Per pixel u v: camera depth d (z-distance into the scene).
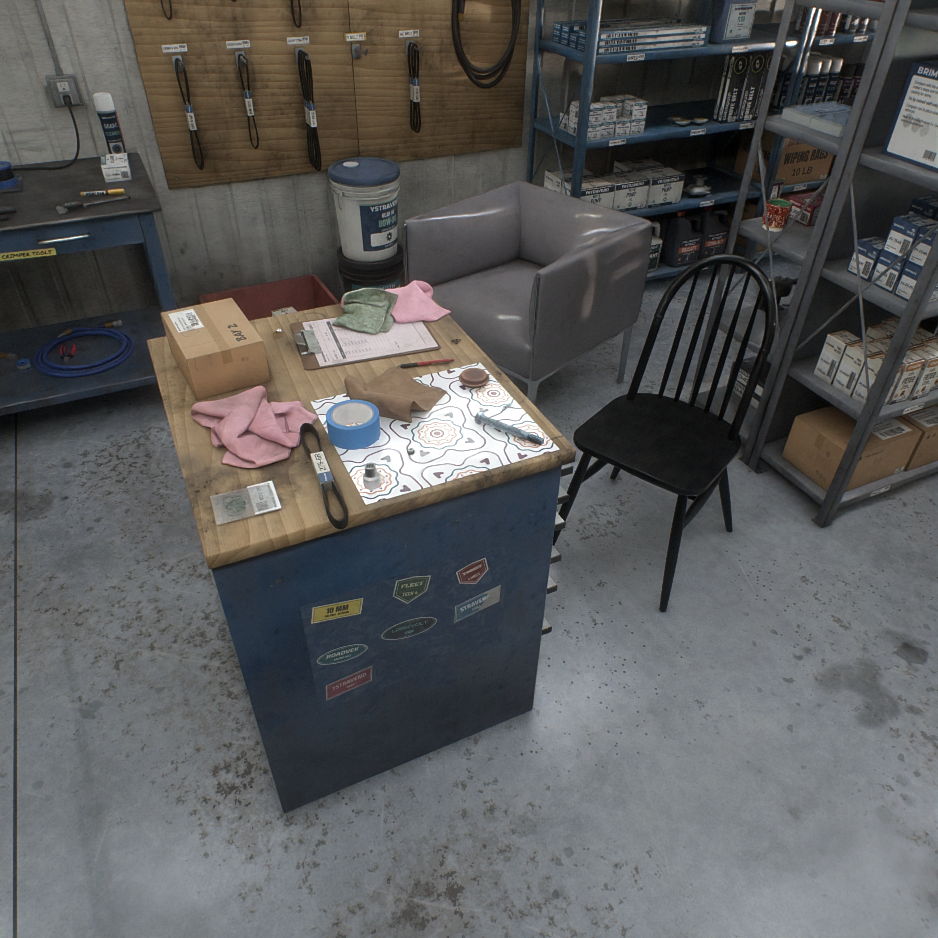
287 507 1.303
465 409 1.544
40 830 1.740
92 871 1.671
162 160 3.034
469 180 3.683
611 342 3.579
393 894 1.643
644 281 2.990
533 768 1.878
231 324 1.609
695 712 2.010
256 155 3.177
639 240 2.822
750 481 2.777
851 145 2.112
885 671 2.123
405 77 3.252
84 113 2.844
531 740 1.939
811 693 2.063
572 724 1.977
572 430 3.013
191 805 1.791
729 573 2.411
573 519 2.600
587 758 1.902
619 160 3.847
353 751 1.750
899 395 2.349
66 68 2.740
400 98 3.294
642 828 1.765
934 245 1.966
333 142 3.281
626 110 3.397
